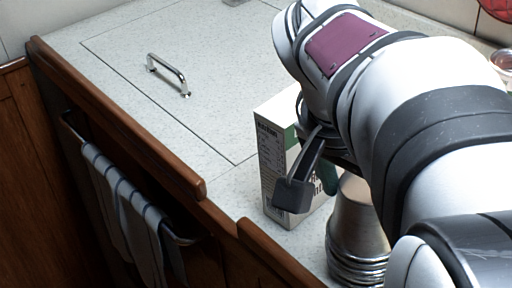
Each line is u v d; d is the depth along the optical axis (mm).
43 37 1144
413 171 151
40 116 1220
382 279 601
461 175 140
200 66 1009
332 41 278
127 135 857
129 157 1073
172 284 1276
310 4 353
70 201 1380
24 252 1367
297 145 620
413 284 116
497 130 148
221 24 1127
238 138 842
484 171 139
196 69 1002
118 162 1156
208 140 844
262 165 662
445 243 113
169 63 1026
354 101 191
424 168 150
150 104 929
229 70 991
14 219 1305
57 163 1305
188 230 988
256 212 722
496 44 877
